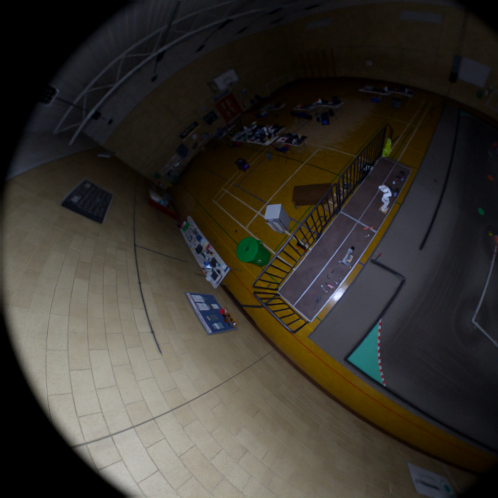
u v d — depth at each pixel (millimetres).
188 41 3121
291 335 3557
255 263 4007
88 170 2027
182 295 2687
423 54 3122
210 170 7509
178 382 1154
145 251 2670
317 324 3477
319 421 1772
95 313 864
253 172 6052
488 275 2291
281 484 522
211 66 5369
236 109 9189
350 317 3303
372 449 1318
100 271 1273
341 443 1375
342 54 6067
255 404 1575
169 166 8208
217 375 1677
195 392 1195
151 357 1150
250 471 584
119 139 4452
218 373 1723
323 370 3039
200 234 4716
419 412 1857
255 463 699
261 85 8772
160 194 7206
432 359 2300
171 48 2858
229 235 5232
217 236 5421
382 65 5432
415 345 2582
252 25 4157
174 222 5732
